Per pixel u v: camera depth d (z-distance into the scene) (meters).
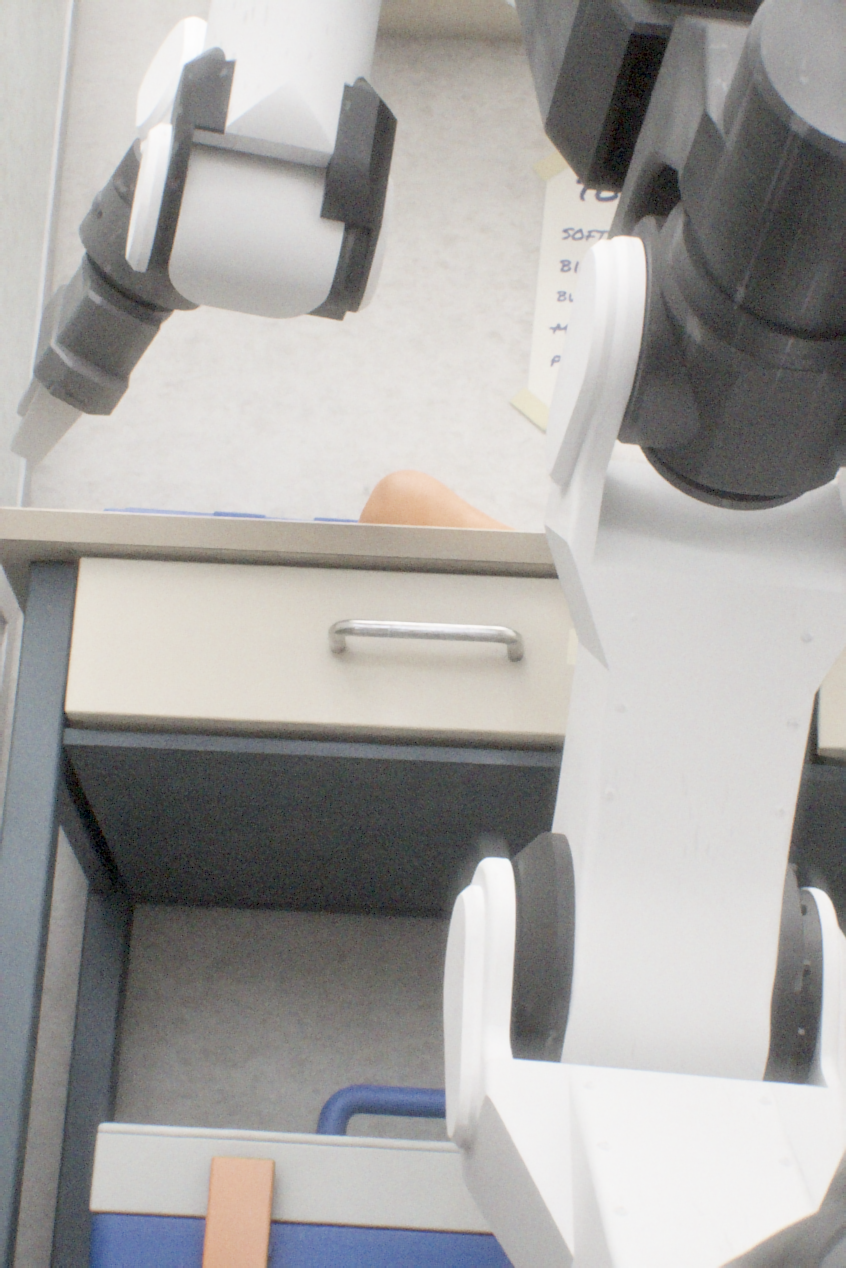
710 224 1.498
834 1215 1.169
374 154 1.721
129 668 1.952
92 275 2.033
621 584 1.633
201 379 2.481
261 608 1.962
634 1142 1.581
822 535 1.680
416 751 1.953
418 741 1.966
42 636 1.979
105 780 2.029
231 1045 2.314
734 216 1.476
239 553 1.965
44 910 1.926
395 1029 2.315
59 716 1.962
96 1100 2.250
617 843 1.661
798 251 1.463
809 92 1.419
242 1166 1.890
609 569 1.630
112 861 2.272
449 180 2.531
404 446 2.459
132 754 1.972
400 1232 1.892
